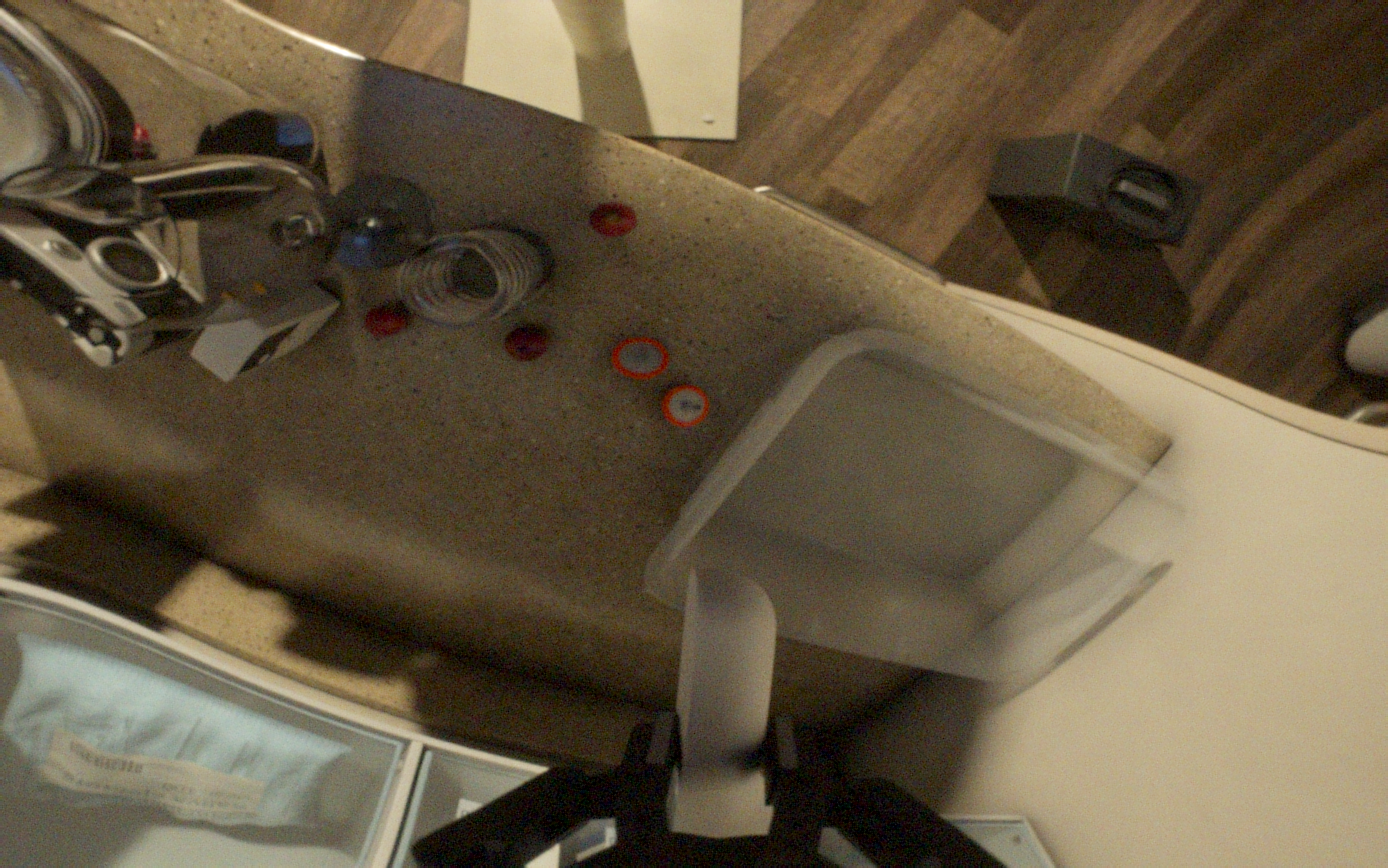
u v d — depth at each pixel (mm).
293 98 296
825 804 148
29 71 156
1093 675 395
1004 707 451
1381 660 250
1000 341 398
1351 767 243
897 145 1118
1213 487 389
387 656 471
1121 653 385
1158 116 1061
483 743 449
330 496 433
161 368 376
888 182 1158
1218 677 303
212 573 446
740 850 121
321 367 386
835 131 1104
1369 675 251
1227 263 1235
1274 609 296
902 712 550
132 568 396
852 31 987
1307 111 1067
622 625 502
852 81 1047
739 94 1061
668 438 422
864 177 1153
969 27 976
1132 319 1311
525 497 440
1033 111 1067
